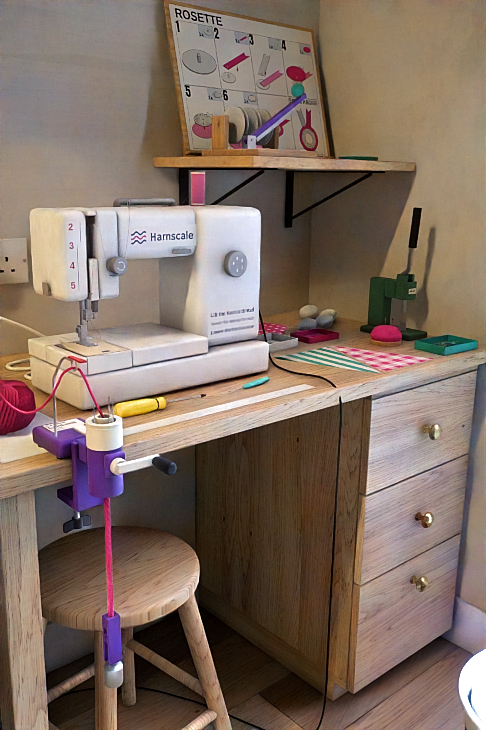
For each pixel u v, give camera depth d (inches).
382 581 58.17
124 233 42.90
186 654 66.53
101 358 41.95
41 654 37.68
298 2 67.85
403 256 66.81
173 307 49.53
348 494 55.55
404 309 63.44
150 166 60.86
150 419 41.23
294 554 61.44
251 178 56.36
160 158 59.89
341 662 59.09
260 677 63.62
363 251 70.26
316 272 75.38
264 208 70.20
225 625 70.93
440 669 65.03
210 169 59.42
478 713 42.71
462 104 60.01
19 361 52.90
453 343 60.30
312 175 73.58
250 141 53.37
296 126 66.92
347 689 59.15
